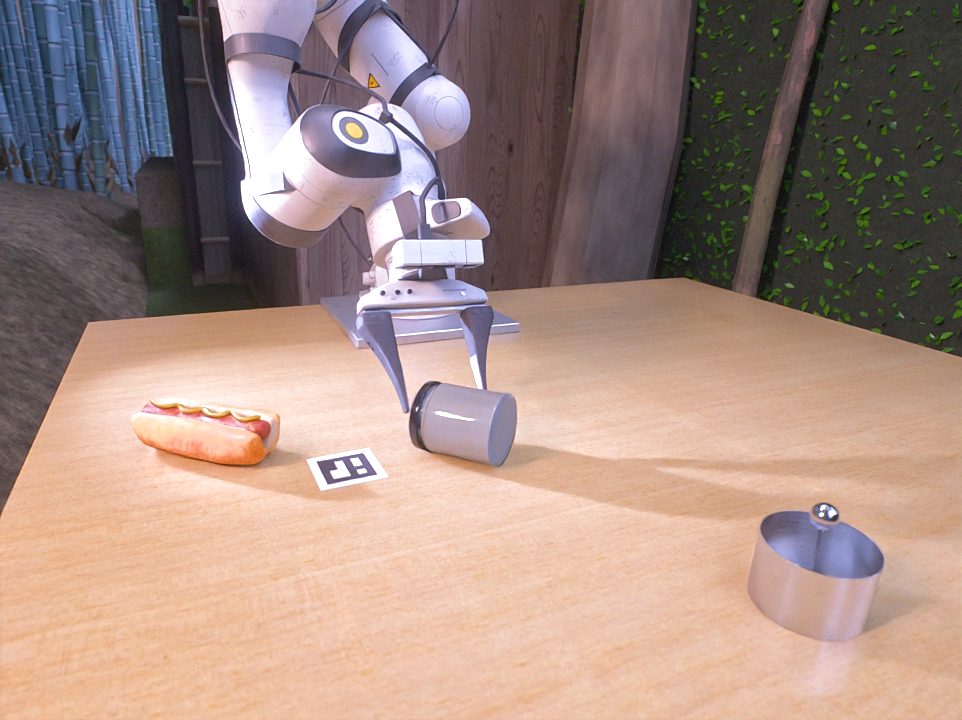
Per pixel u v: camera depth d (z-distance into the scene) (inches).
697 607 17.19
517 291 53.98
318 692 14.12
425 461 24.67
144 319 42.25
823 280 65.20
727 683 14.71
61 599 16.59
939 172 53.55
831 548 18.24
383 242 25.65
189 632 15.69
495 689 14.37
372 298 24.75
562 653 15.48
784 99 61.83
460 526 20.54
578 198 79.38
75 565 17.94
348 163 23.88
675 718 13.75
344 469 23.83
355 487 22.64
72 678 14.17
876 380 35.33
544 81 106.67
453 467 24.28
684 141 80.37
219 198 175.74
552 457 25.33
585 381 33.70
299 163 23.95
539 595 17.48
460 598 17.26
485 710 13.82
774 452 26.34
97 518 20.20
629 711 13.90
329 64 91.17
